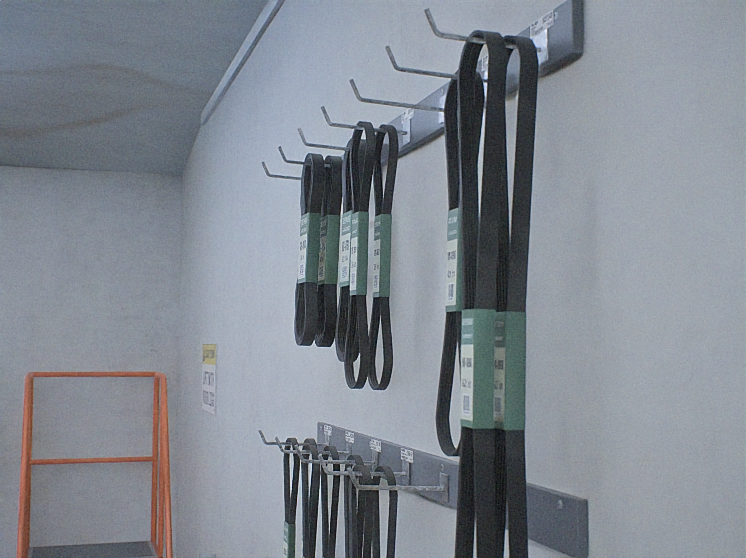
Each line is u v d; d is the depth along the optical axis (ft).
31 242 14.951
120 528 15.064
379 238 5.012
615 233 3.255
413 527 5.047
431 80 4.948
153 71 11.118
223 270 11.334
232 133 10.940
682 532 2.867
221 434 11.192
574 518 3.376
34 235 14.969
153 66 10.920
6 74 11.267
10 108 12.724
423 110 4.912
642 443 3.075
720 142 2.741
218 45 10.150
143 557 13.694
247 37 9.797
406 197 5.271
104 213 15.279
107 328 15.188
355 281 4.960
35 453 14.785
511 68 3.942
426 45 5.029
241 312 10.113
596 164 3.382
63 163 14.912
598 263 3.354
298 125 7.797
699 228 2.823
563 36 3.532
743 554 2.609
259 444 9.028
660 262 3.005
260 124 9.349
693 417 2.830
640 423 3.088
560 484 3.573
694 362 2.831
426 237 4.964
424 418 4.931
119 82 11.587
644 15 3.120
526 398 3.851
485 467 3.447
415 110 5.025
